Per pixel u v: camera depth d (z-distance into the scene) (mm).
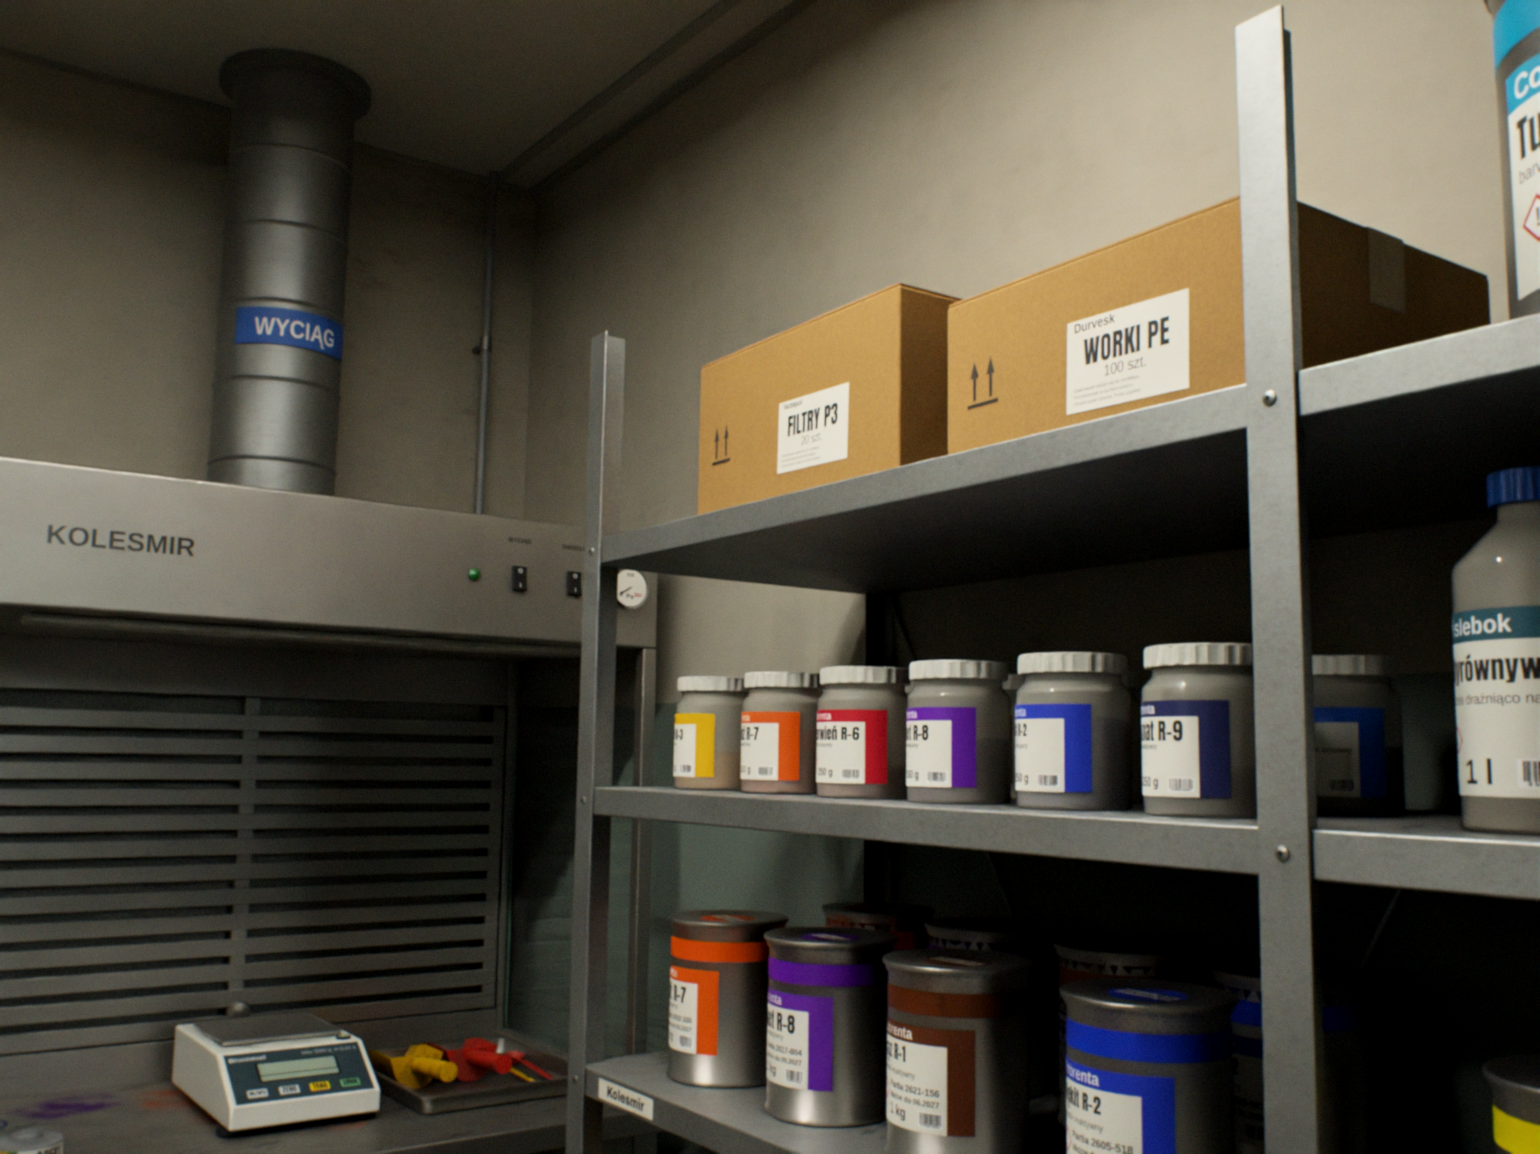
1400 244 1062
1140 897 1459
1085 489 1090
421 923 2452
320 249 2282
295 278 2250
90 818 2118
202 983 2231
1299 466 875
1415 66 1283
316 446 2254
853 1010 1285
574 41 2222
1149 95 1541
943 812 1079
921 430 1294
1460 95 1245
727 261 2226
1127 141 1561
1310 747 855
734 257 2210
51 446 2274
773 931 1367
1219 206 999
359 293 2606
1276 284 868
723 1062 1416
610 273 2550
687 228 2338
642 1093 1400
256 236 2246
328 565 1875
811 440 1393
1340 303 1009
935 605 1757
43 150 2306
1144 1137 976
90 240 2337
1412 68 1285
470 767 2487
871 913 1538
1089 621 1548
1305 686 830
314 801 2319
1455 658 840
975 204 1759
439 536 1972
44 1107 1972
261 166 2260
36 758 2121
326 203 2297
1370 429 879
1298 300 891
